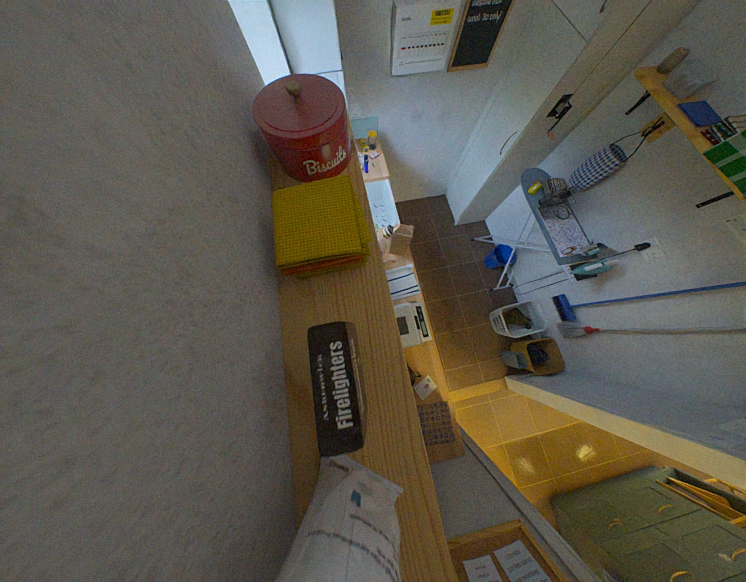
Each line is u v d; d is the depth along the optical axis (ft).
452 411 3.441
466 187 6.496
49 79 0.324
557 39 3.162
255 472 0.619
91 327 0.319
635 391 3.961
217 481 0.486
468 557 1.859
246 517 0.550
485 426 5.941
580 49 2.905
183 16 0.695
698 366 3.239
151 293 0.421
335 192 0.926
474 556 1.856
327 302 1.026
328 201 0.915
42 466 0.249
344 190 0.927
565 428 5.933
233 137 0.884
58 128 0.324
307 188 0.929
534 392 5.144
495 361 6.455
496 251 7.132
